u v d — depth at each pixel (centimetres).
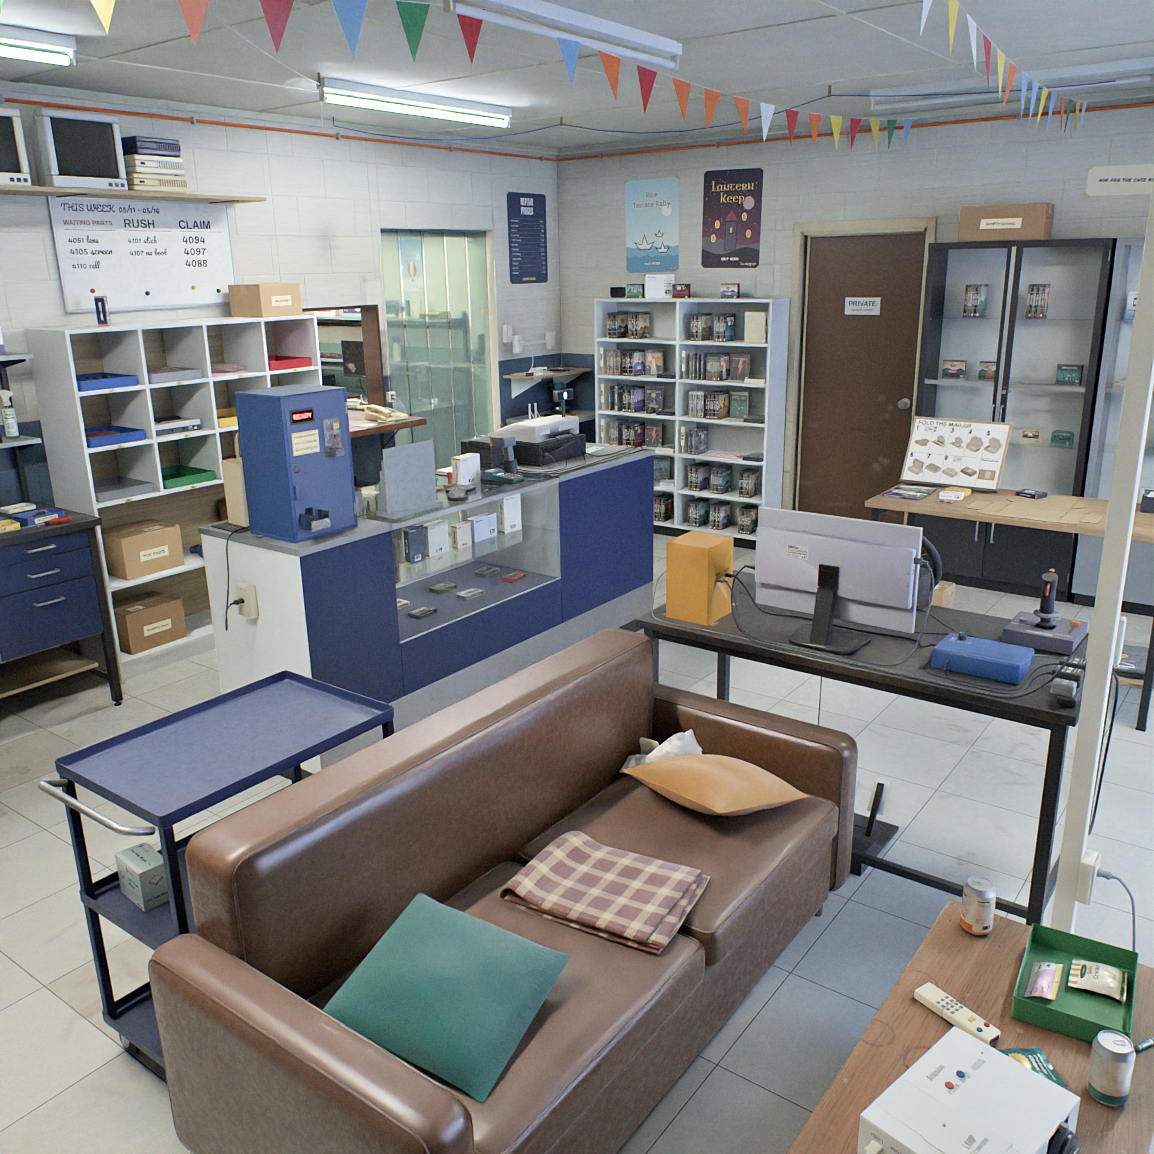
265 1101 176.9
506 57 393.8
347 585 358.0
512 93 476.3
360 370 831.5
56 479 458.9
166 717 244.1
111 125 435.1
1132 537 386.3
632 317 678.9
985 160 547.5
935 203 568.1
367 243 587.7
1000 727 409.3
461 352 807.9
